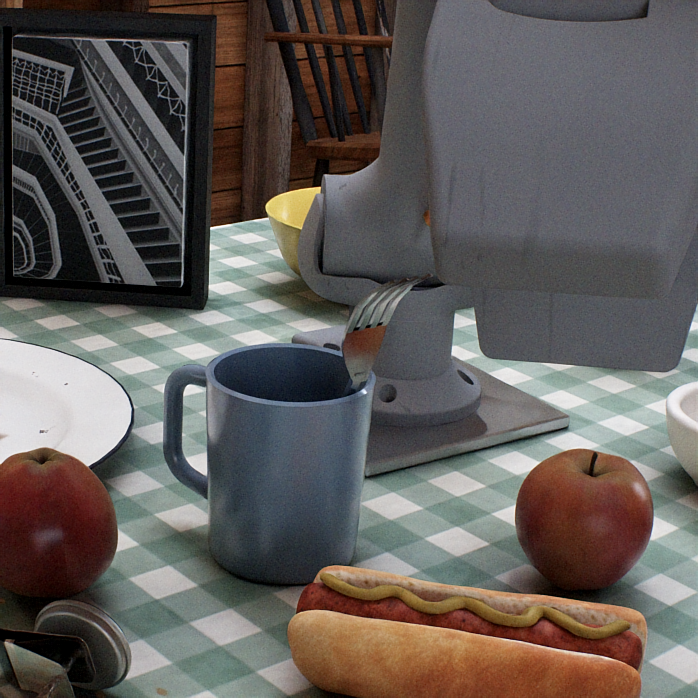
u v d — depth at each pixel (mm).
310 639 607
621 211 363
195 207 1073
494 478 840
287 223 1093
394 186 849
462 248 376
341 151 3156
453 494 819
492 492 822
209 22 1027
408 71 794
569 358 446
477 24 401
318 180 3342
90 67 1045
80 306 1097
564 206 368
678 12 388
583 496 683
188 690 628
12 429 872
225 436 700
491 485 831
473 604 608
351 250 867
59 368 926
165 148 1059
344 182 874
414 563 742
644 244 359
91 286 1111
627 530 682
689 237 376
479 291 455
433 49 398
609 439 897
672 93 370
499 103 383
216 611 692
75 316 1076
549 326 448
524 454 872
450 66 393
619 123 370
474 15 404
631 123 369
